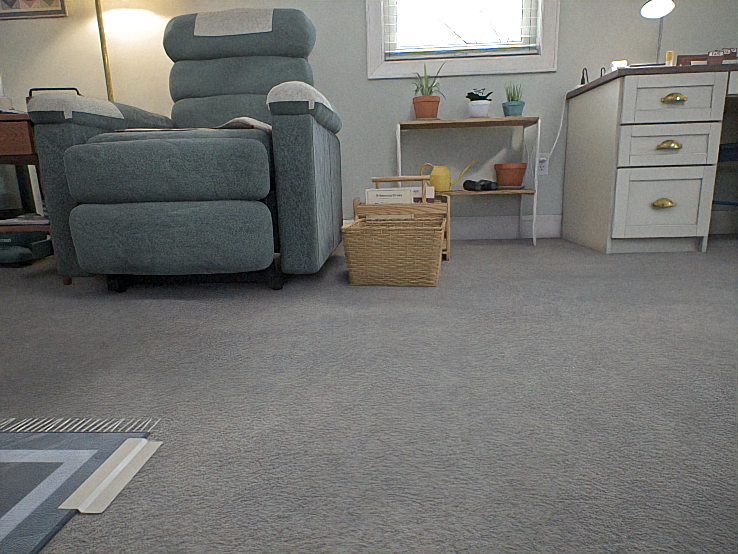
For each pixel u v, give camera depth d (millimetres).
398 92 2446
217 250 1331
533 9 2386
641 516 481
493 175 2510
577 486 530
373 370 865
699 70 1807
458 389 778
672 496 509
